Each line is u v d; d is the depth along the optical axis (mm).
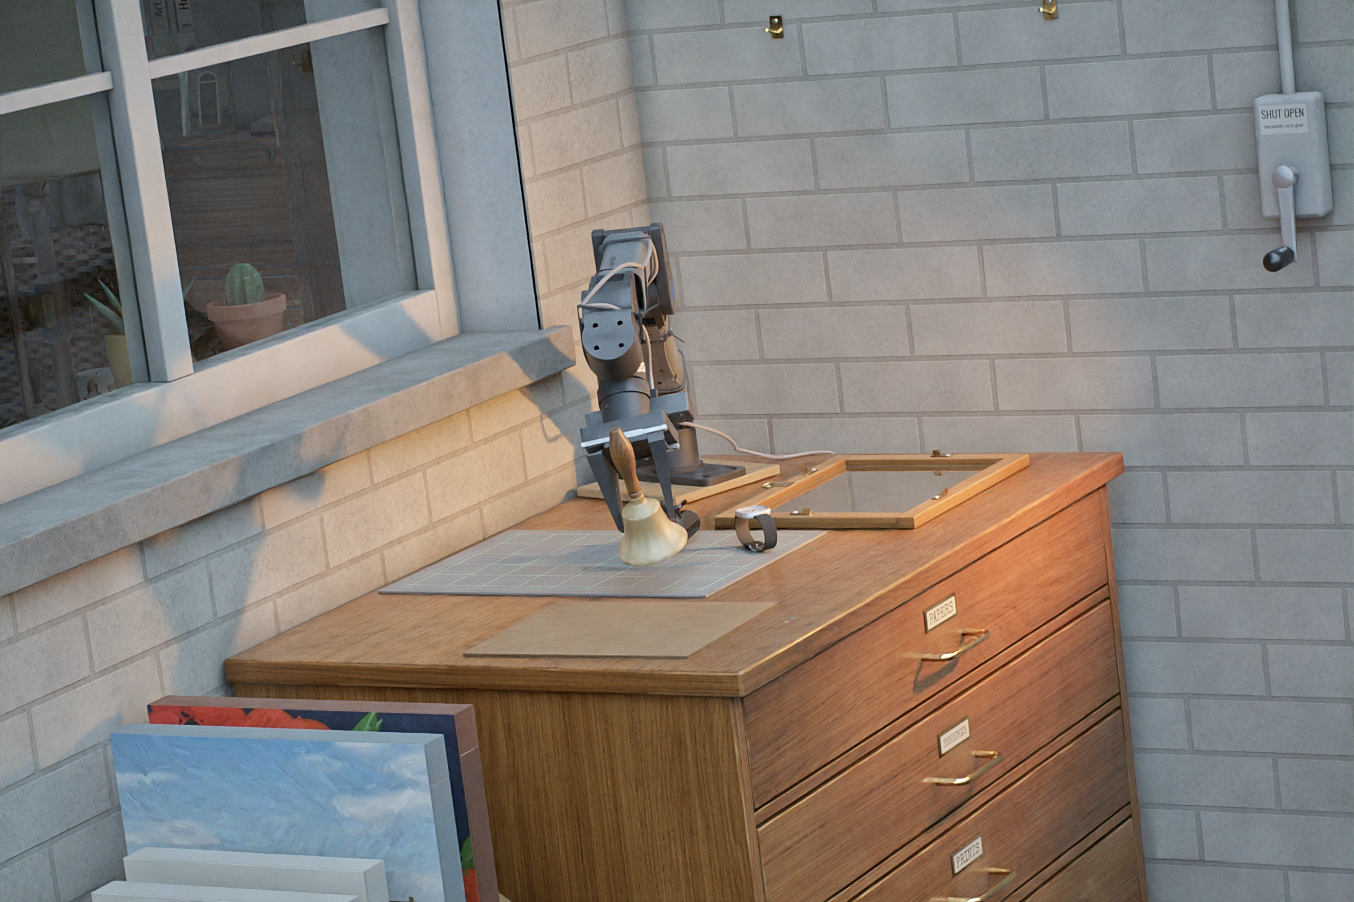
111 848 4176
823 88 5005
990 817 4565
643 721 4085
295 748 3949
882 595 4278
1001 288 4943
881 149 4983
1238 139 4737
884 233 5009
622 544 4385
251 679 4321
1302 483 4799
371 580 4606
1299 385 4771
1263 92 4707
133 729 4072
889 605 4293
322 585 4519
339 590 4548
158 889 3834
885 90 4961
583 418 5028
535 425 4926
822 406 5114
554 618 4323
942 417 5028
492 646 4228
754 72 5050
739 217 5111
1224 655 4905
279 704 4101
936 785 4440
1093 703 4825
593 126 5055
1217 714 4929
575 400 5011
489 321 4985
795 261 5084
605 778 4126
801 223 5067
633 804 4116
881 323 5041
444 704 4015
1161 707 4967
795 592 4318
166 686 4261
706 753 4054
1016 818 4627
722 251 5136
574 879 4177
